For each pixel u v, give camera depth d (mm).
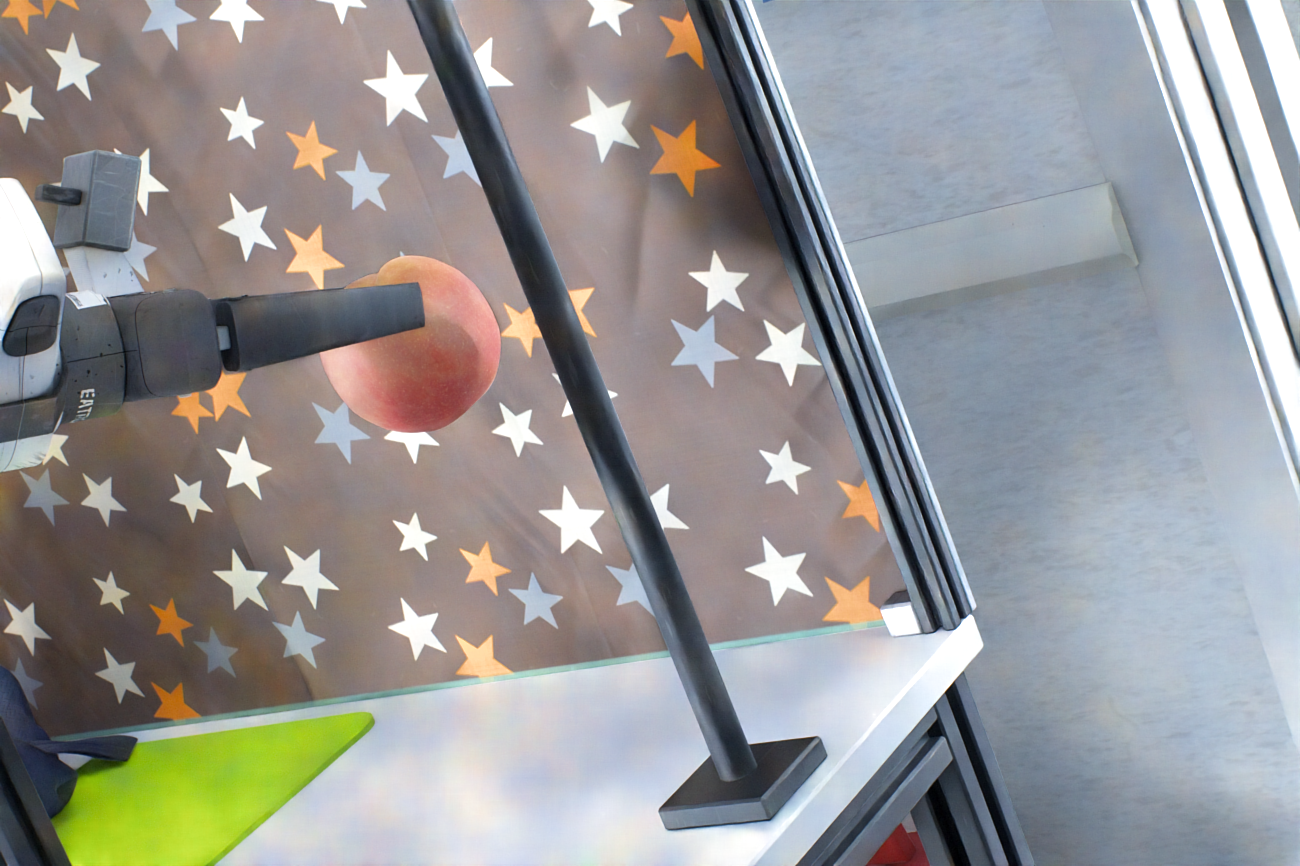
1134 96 1814
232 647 1699
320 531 1622
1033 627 2029
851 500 1429
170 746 1704
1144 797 2040
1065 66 1834
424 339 1283
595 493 1510
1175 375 1884
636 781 1375
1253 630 1937
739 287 1410
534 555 1549
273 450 1615
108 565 1725
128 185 1228
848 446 1417
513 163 1228
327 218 1524
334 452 1592
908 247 1937
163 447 1658
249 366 1219
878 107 1918
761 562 1474
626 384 1470
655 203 1415
